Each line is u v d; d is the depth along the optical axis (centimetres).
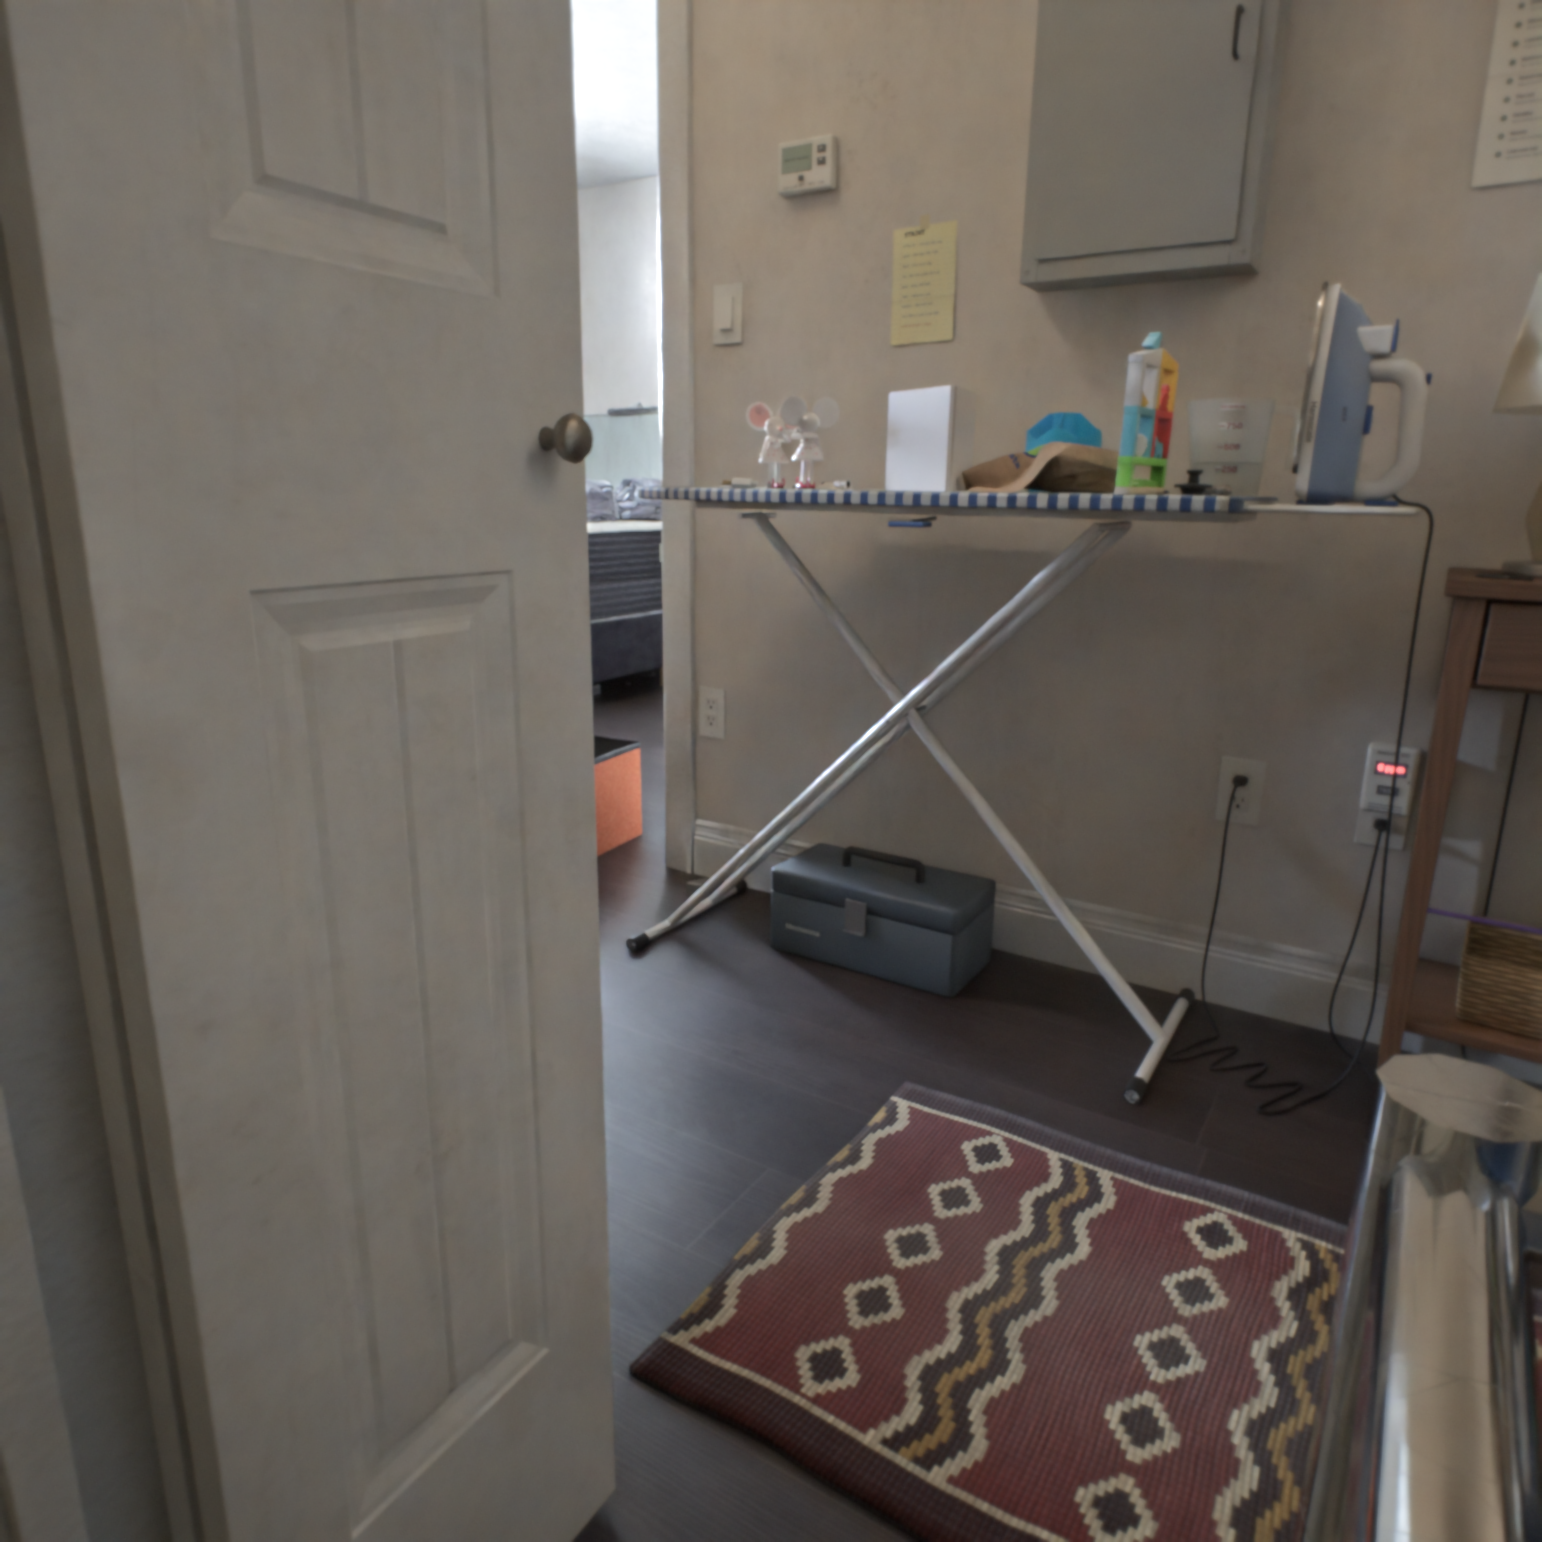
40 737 54.2
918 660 211.9
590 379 702.0
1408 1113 13.6
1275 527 172.7
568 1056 80.7
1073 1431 103.6
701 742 245.8
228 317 50.5
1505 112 146.7
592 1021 82.7
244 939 55.9
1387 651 167.8
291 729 57.5
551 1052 78.9
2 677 52.4
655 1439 102.8
